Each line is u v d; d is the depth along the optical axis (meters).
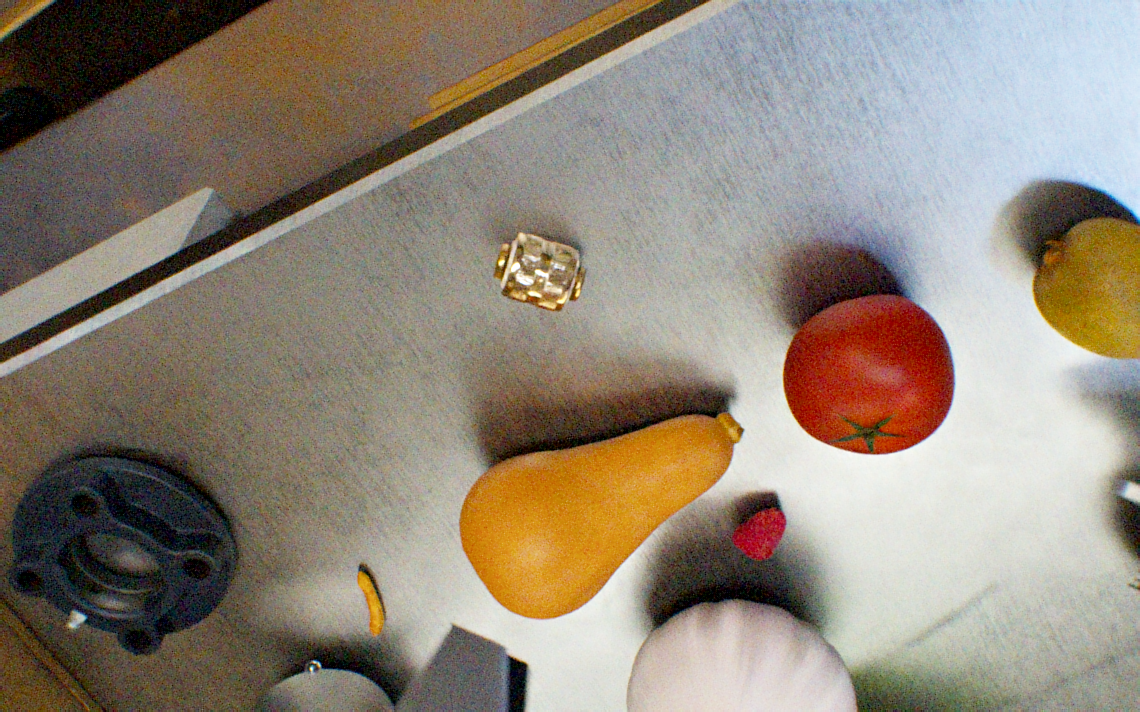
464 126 0.550
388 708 0.670
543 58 1.102
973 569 0.645
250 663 0.706
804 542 0.643
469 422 0.619
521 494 0.581
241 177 1.209
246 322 0.599
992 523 0.630
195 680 0.715
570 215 0.562
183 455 0.639
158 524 0.640
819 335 0.542
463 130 0.549
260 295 0.591
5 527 0.669
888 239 0.559
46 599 0.692
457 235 0.570
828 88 0.528
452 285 0.583
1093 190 0.543
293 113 1.174
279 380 0.614
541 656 0.691
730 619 0.619
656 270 0.573
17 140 1.363
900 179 0.545
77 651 0.709
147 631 0.663
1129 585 0.609
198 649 0.703
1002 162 0.539
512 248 0.554
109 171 1.214
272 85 1.162
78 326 0.610
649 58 0.526
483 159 0.552
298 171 1.202
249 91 1.166
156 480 0.633
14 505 0.661
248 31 1.139
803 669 0.608
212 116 1.180
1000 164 0.539
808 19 0.514
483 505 0.586
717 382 0.600
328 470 0.638
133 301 0.600
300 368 0.610
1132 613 0.653
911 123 0.533
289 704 0.673
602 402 0.609
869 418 0.538
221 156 1.200
